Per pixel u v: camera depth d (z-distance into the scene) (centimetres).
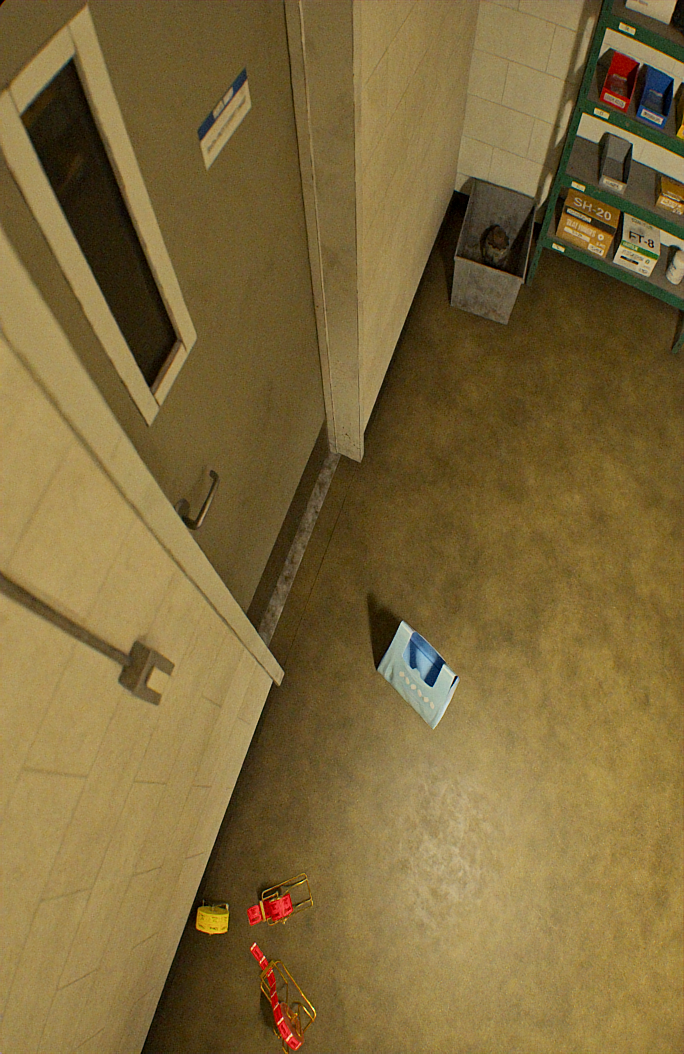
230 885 186.8
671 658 215.6
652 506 240.3
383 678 213.3
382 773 200.9
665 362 269.8
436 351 270.2
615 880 186.5
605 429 254.6
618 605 223.8
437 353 269.8
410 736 205.6
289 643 218.2
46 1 51.1
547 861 189.6
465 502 240.6
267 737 205.3
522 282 248.3
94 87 64.1
